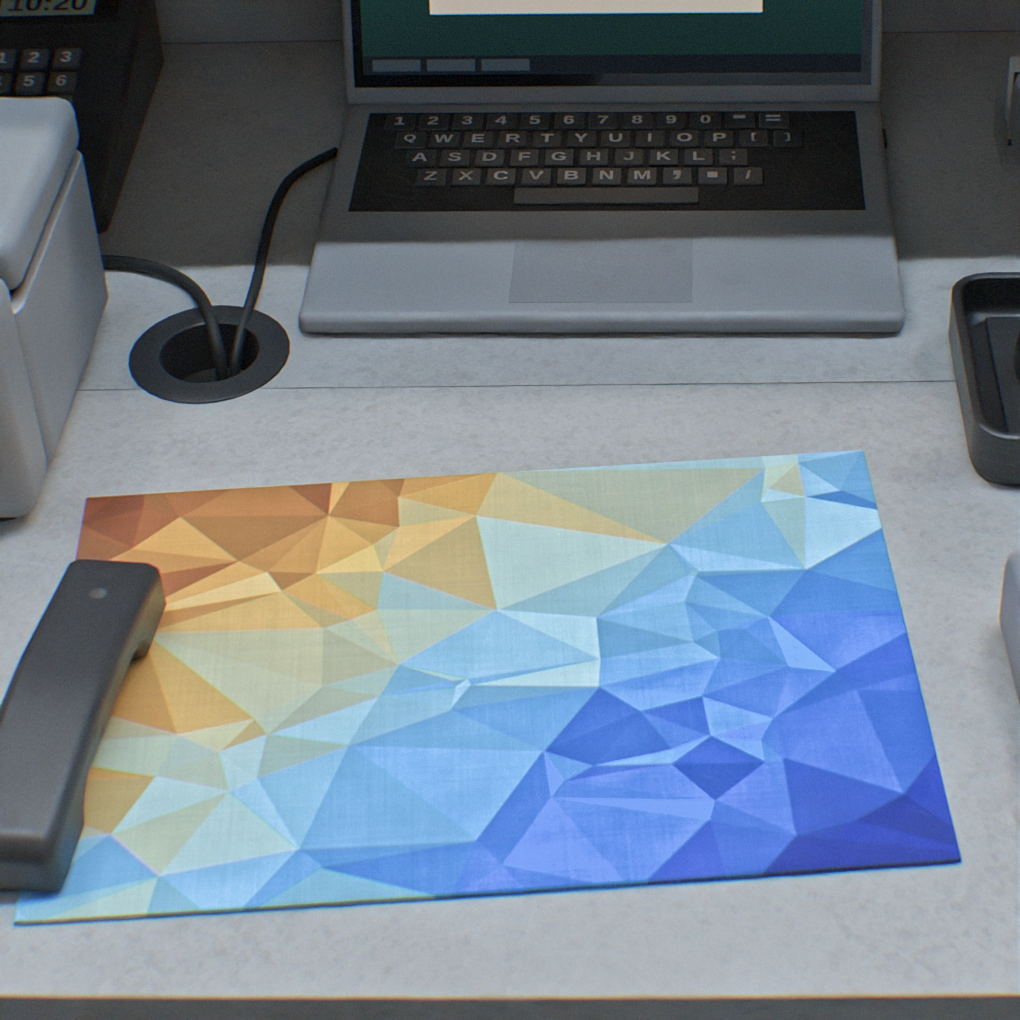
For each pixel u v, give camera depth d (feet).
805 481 3.794
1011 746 3.323
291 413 3.989
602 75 4.668
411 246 4.296
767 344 4.112
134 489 3.836
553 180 4.463
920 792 3.246
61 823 3.119
